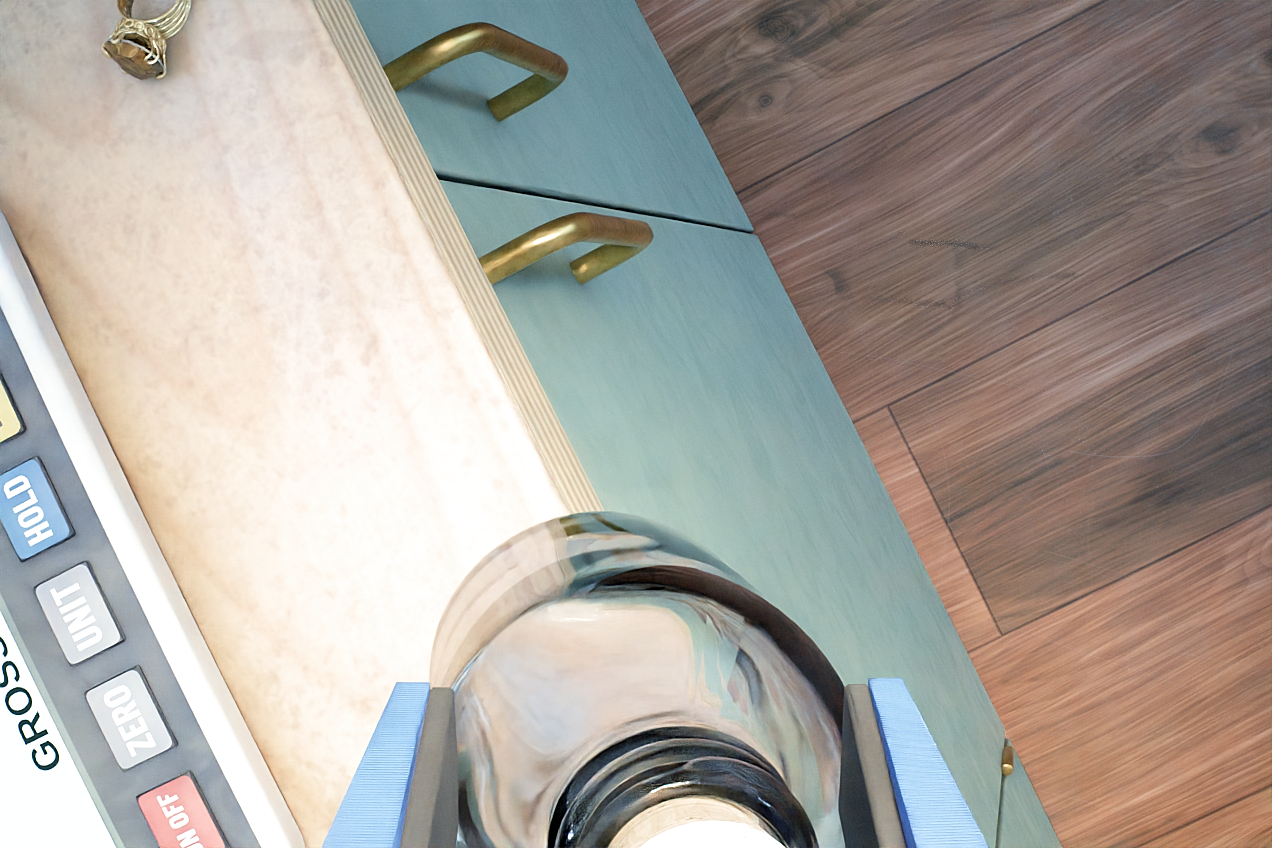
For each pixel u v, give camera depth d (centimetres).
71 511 47.5
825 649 81.4
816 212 135.0
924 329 133.7
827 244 134.9
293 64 48.4
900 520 125.8
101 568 47.4
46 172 50.4
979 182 132.0
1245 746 130.1
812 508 95.5
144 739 47.0
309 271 48.7
